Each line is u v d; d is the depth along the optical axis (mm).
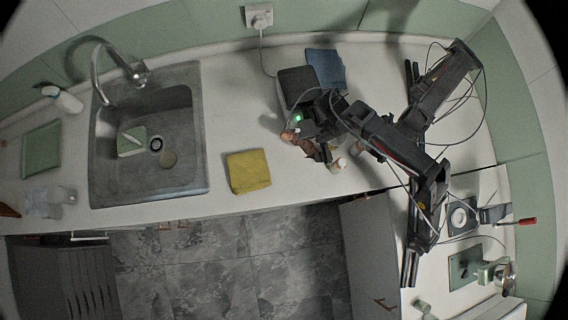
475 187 908
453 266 845
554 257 549
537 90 596
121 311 1568
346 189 900
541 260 626
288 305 1679
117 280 1674
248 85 955
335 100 661
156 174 1070
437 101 583
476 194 904
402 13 818
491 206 686
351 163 914
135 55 865
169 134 1098
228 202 888
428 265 858
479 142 941
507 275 573
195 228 1752
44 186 881
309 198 894
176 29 792
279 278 1709
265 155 901
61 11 510
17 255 1036
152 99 1002
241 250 1735
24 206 863
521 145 748
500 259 689
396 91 965
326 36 950
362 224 1278
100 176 929
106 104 672
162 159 1068
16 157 898
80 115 933
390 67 982
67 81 859
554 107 524
